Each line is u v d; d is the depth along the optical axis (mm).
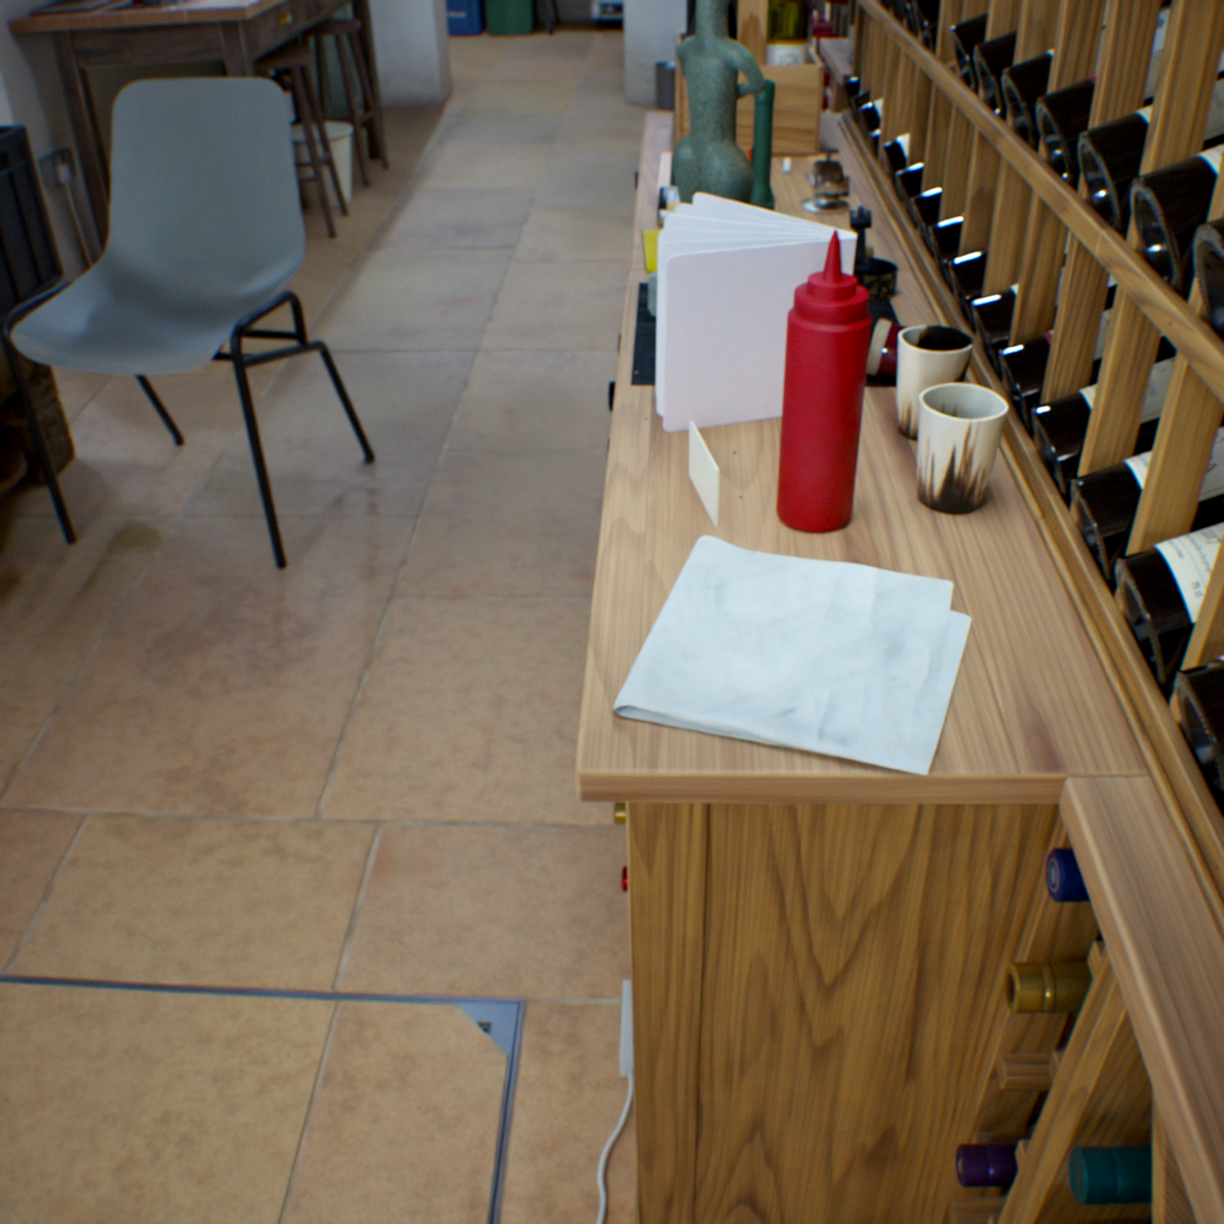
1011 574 784
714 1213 1002
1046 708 671
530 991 1528
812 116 1641
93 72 3800
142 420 2941
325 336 3368
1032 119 860
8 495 2635
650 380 1040
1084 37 804
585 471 2678
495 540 2441
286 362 3221
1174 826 586
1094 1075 626
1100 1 789
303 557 2398
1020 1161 767
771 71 1606
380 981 1540
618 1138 1352
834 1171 955
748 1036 843
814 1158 943
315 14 4025
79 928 1608
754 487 883
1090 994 638
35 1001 1503
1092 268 798
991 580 779
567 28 7937
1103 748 642
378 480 2658
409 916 1632
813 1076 872
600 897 1659
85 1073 1416
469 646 2146
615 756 643
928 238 1231
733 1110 902
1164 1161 536
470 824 1783
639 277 1260
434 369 3157
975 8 1075
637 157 4969
